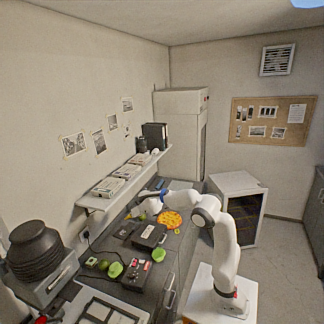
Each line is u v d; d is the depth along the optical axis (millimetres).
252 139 2419
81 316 980
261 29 1770
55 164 1060
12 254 575
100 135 1375
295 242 2349
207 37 1968
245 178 2193
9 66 806
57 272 651
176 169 2337
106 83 1379
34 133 934
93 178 1356
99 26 1258
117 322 954
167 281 1295
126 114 1659
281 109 2169
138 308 1042
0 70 778
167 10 1074
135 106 1784
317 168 2211
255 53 2061
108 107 1427
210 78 2330
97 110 1322
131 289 1116
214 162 2756
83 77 1179
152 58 2000
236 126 2430
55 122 1033
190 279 2014
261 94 2193
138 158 1712
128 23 1268
